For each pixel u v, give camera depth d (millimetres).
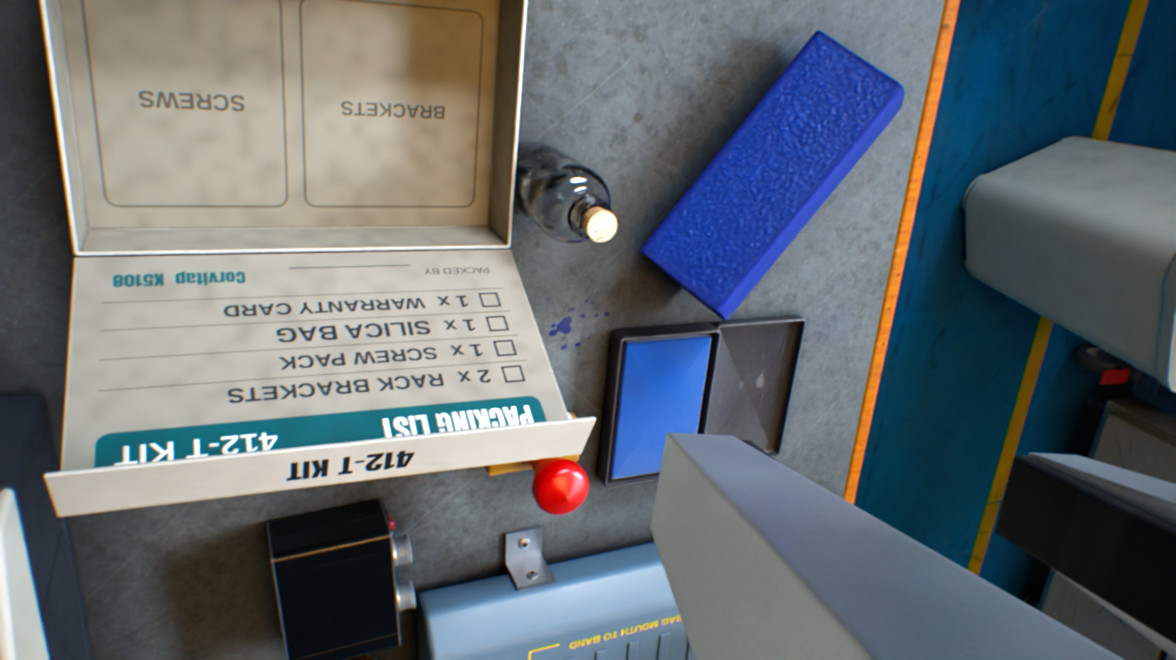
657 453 588
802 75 494
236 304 389
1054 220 1564
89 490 302
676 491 72
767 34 511
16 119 384
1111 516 78
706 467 66
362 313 405
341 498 523
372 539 499
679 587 67
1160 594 73
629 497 613
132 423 338
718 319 581
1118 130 1873
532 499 580
